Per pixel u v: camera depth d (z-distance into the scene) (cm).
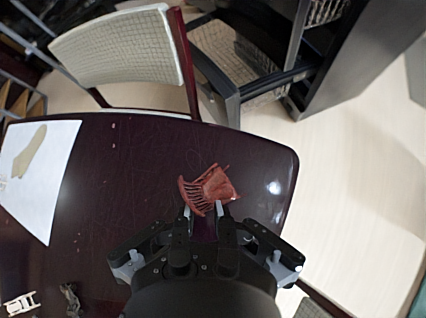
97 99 59.0
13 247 41.9
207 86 38.4
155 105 87.0
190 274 8.7
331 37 16.0
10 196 42.3
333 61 20.9
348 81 28.9
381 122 39.3
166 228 14.1
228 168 22.1
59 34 87.9
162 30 22.3
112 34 25.6
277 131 66.1
